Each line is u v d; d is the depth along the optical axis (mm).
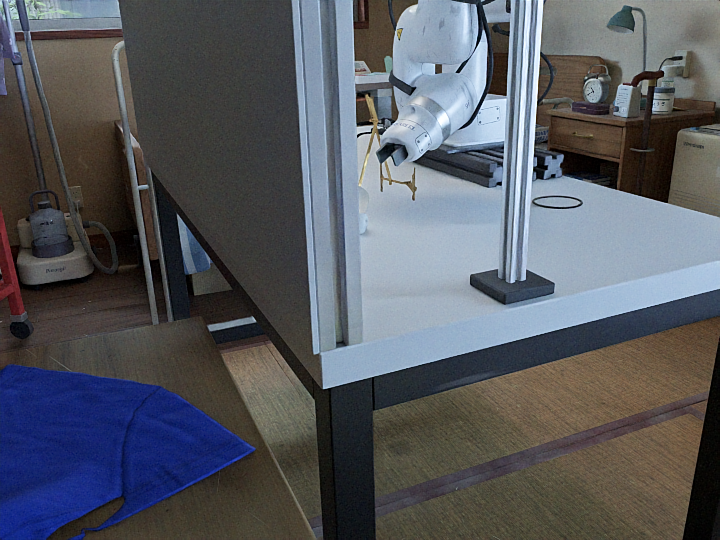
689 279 695
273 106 515
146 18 1075
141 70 1256
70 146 2944
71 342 573
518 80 570
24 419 455
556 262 718
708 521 898
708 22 2402
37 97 2832
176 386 495
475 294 641
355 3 3317
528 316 617
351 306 533
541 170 1092
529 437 1592
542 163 1087
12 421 453
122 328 2261
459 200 984
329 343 535
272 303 626
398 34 943
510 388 1809
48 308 2449
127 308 2426
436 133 914
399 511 1364
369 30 3326
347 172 494
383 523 1333
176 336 577
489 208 937
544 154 1092
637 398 1741
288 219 530
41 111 2855
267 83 519
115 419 451
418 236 823
